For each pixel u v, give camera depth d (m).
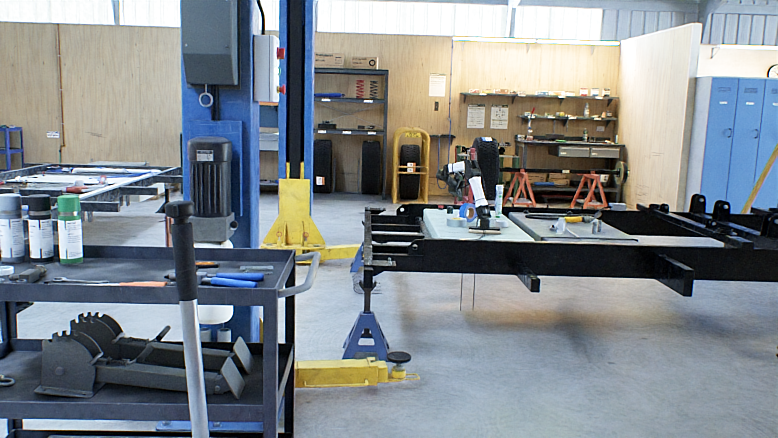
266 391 1.828
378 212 5.784
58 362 1.961
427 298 4.985
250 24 2.710
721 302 5.107
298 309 4.629
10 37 10.207
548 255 4.077
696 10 10.689
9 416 1.823
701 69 10.575
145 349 2.007
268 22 10.538
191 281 1.169
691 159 8.317
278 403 1.918
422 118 10.572
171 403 1.936
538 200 10.561
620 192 10.346
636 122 9.798
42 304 4.574
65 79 10.326
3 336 2.267
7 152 9.952
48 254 2.158
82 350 1.957
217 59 2.620
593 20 10.674
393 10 10.563
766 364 3.857
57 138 10.462
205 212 2.619
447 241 4.045
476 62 10.460
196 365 1.194
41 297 1.774
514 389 3.411
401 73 10.454
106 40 10.253
